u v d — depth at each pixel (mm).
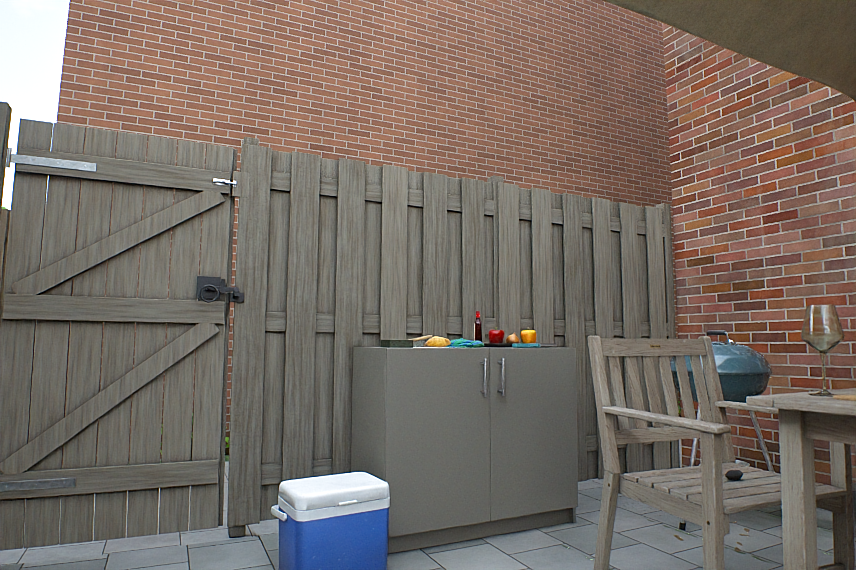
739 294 3302
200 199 2464
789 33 1707
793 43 1746
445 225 2998
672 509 1631
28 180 2194
